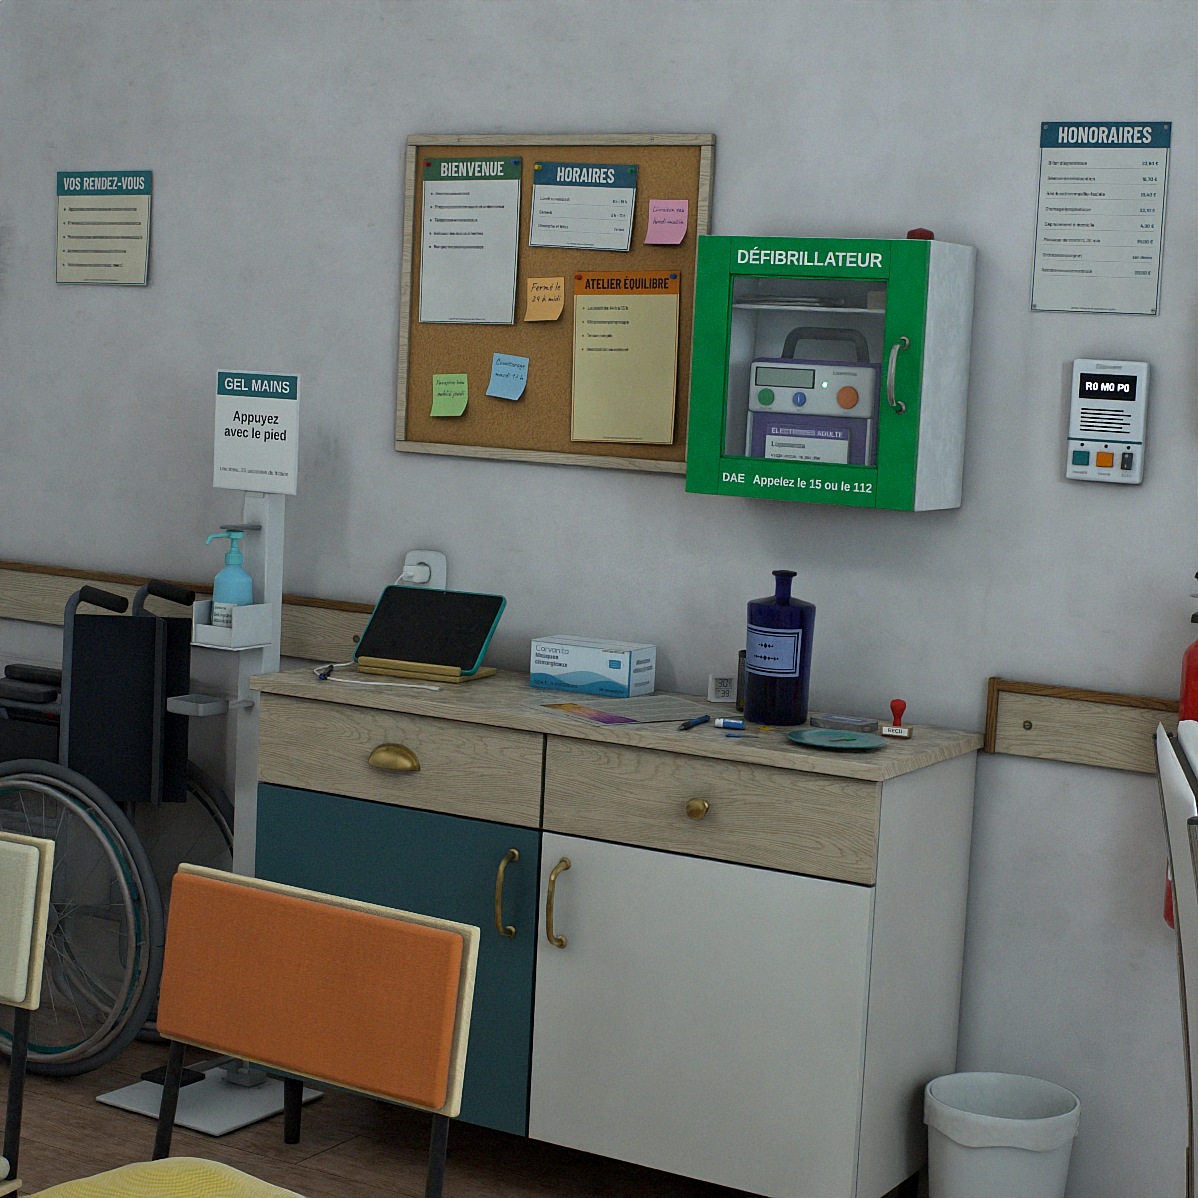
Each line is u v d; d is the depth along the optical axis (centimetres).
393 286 435.5
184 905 262.6
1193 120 358.2
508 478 425.5
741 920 360.6
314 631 448.2
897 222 384.0
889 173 384.1
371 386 439.5
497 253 421.7
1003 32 372.6
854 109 386.5
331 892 400.3
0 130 482.7
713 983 363.8
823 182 390.2
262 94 447.8
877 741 360.2
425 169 428.4
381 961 247.2
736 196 398.5
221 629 424.6
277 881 406.1
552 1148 420.7
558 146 414.3
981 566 380.7
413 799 390.3
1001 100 373.6
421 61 429.0
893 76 382.6
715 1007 363.9
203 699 427.9
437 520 434.0
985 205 376.1
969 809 381.3
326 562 447.6
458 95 425.4
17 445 486.1
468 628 413.4
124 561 473.3
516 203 419.0
